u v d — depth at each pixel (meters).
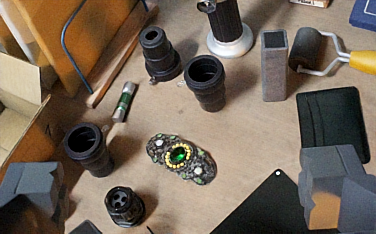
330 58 0.689
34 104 0.661
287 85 0.681
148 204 0.636
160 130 0.683
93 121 0.709
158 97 0.709
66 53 0.646
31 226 0.151
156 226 0.620
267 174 0.626
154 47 0.669
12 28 0.627
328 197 0.149
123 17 0.759
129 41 0.750
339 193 0.149
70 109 0.727
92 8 0.672
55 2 0.606
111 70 0.731
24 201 0.147
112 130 0.697
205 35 0.746
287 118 0.658
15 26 0.628
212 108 0.668
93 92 0.718
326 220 0.153
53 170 0.154
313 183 0.147
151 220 0.625
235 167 0.639
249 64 0.708
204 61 0.646
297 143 0.639
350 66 0.677
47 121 0.665
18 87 0.662
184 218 0.619
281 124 0.655
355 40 0.696
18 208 0.145
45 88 0.740
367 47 0.687
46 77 0.718
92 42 0.701
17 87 0.663
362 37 0.696
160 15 0.780
